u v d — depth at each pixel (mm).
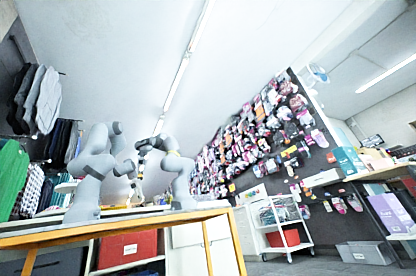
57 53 2272
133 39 2257
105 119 3519
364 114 4903
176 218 872
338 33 2410
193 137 4725
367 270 1595
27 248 842
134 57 2471
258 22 2323
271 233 2614
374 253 1730
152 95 3156
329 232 2313
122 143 1388
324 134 2460
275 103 2901
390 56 3290
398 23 2721
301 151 2591
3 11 1666
